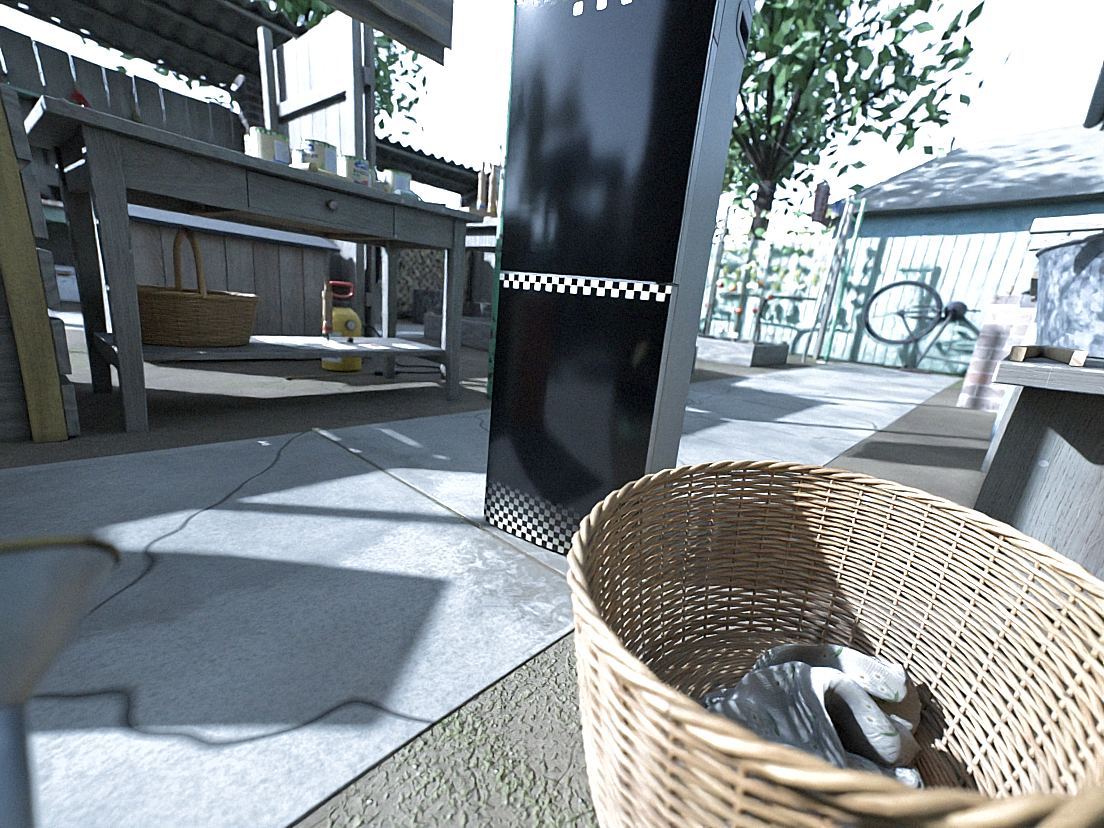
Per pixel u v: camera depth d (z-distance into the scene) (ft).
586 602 1.116
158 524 2.852
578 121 2.444
